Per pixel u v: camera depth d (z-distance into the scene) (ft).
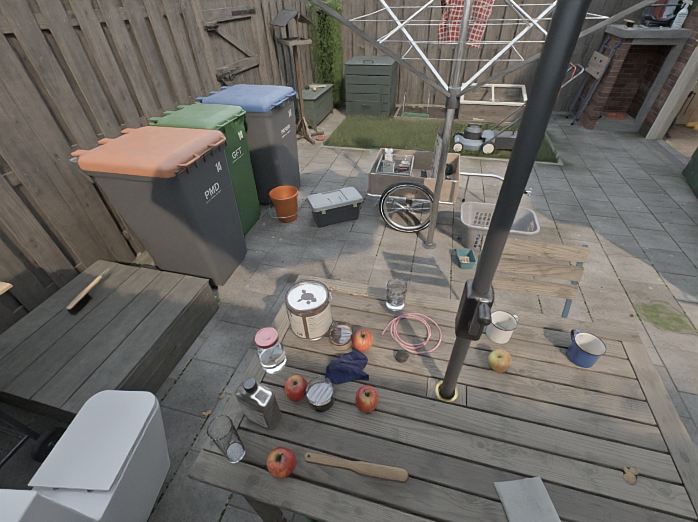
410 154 10.131
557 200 10.736
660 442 2.895
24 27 5.775
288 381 3.226
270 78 14.002
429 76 17.909
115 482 3.880
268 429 3.042
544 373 3.431
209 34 10.299
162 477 4.818
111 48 7.410
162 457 4.780
